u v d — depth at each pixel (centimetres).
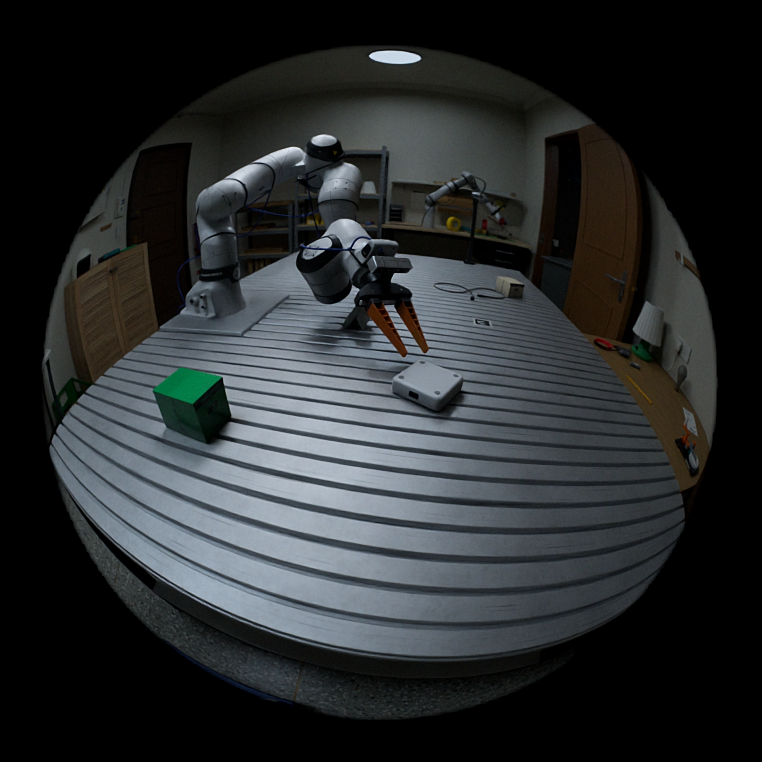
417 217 311.9
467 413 53.0
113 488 32.9
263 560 30.0
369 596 26.7
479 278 138.5
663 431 57.8
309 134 266.7
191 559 26.9
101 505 29.2
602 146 89.5
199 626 70.2
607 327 123.6
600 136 83.3
